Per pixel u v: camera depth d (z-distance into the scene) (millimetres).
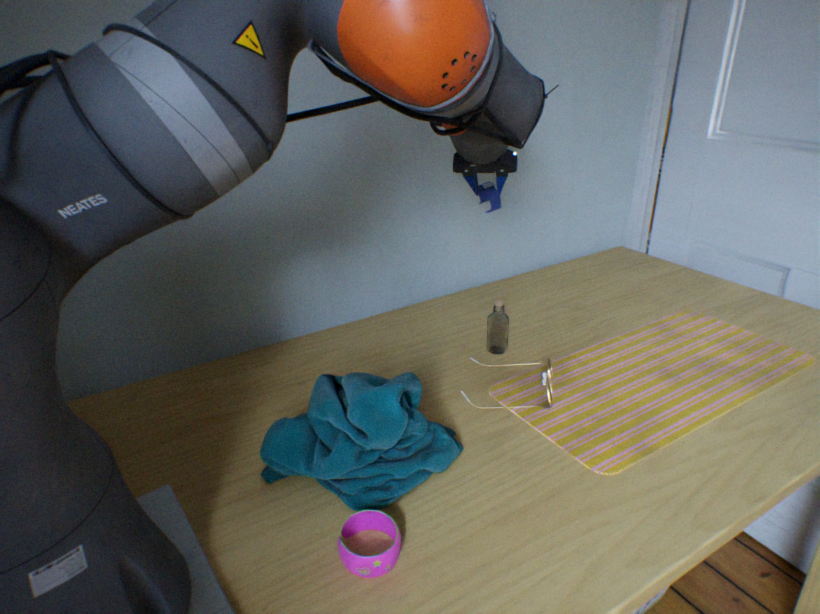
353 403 692
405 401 727
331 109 601
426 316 1204
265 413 897
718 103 1444
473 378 980
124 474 776
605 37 1340
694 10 1435
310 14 464
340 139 1070
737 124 1421
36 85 404
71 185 420
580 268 1442
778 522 1553
